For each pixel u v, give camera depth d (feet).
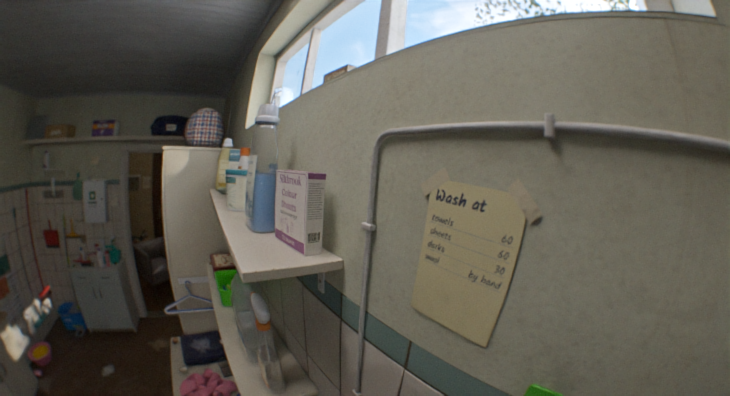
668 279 0.279
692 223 0.236
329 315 1.436
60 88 2.548
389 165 1.021
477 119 0.715
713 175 0.183
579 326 0.459
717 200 0.175
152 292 8.253
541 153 0.568
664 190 0.302
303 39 2.812
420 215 0.903
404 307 0.963
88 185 4.392
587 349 0.426
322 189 1.273
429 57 0.839
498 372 0.628
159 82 5.202
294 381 1.700
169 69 4.497
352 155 1.218
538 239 0.580
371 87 1.104
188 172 3.499
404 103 0.949
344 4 2.021
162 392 3.691
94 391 2.101
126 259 5.951
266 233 1.573
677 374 0.184
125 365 3.733
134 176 9.493
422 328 0.888
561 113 0.511
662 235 0.305
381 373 1.075
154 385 3.754
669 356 0.224
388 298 1.035
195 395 2.223
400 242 0.980
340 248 1.312
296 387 1.633
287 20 2.459
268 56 3.481
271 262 1.109
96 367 2.844
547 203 0.561
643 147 0.341
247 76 4.044
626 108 0.364
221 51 4.240
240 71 5.203
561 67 0.486
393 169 1.004
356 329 1.222
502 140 0.657
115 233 5.592
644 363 0.279
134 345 4.738
